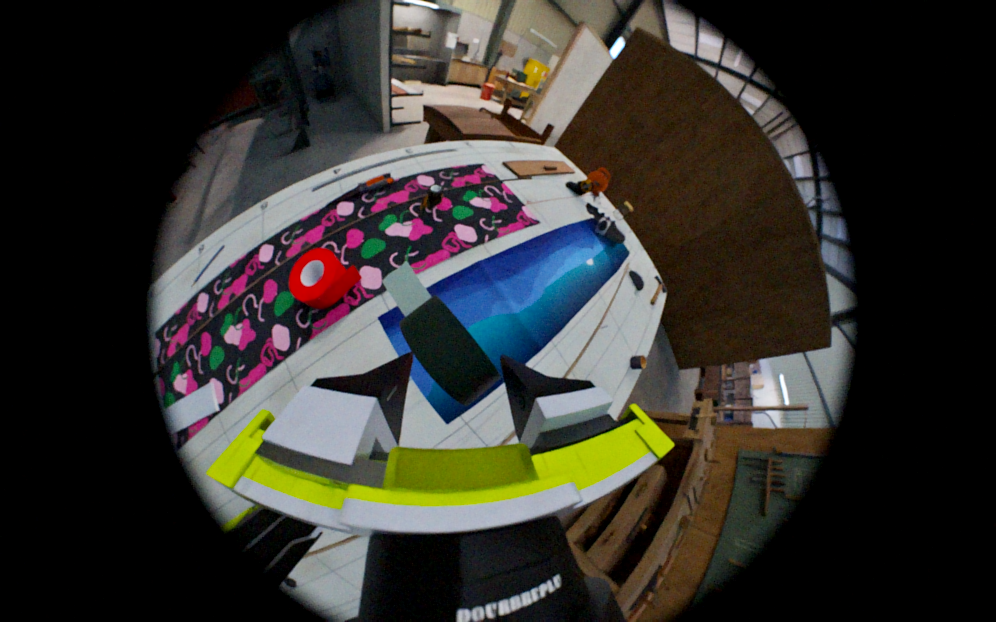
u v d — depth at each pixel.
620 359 0.562
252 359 0.176
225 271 0.160
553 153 0.924
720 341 1.519
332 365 0.270
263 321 0.209
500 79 2.583
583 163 1.992
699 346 1.847
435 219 0.450
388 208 0.404
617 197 1.953
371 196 0.396
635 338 0.631
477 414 0.357
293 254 0.272
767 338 0.891
